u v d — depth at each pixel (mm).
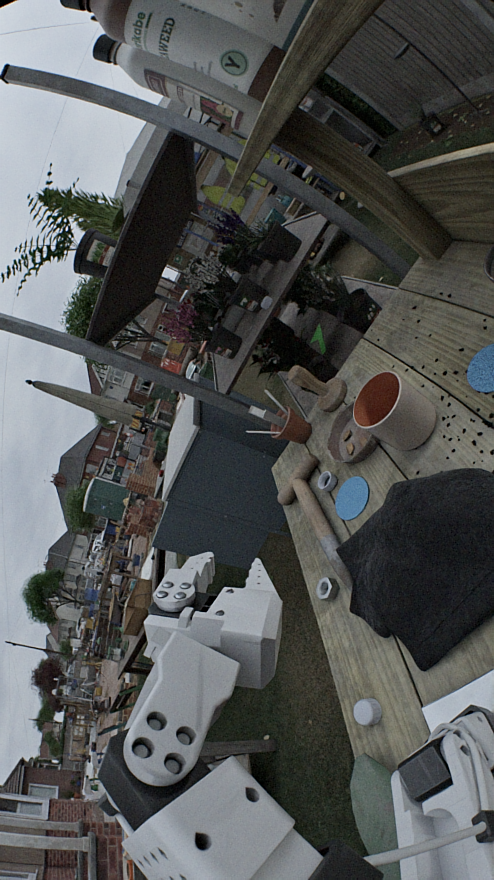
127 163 2822
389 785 257
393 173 302
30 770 11137
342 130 2455
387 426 346
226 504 1852
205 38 91
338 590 444
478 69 824
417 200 327
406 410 332
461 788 103
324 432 585
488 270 236
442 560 298
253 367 3977
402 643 328
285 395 2861
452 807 100
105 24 71
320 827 1159
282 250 637
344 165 295
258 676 143
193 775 83
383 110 1855
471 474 282
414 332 425
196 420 1512
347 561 409
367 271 2090
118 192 2834
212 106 184
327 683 1486
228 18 63
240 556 2141
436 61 944
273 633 143
